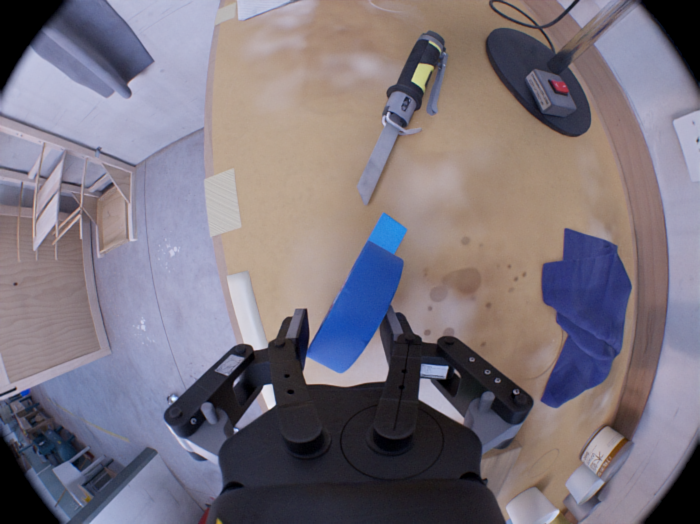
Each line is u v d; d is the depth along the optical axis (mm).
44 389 1160
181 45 476
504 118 213
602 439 192
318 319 220
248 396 102
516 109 213
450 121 214
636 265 216
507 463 206
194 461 1114
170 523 717
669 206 132
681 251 117
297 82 214
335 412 76
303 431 59
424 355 111
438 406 222
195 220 1069
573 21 136
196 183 1065
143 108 680
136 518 482
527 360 220
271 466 53
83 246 987
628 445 129
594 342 198
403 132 206
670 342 132
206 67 652
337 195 217
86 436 1151
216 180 217
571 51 126
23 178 331
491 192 216
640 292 210
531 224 216
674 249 133
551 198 215
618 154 208
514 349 220
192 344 1086
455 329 219
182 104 802
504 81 205
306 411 66
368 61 213
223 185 217
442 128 215
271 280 220
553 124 200
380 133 215
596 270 212
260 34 212
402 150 216
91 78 315
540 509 163
